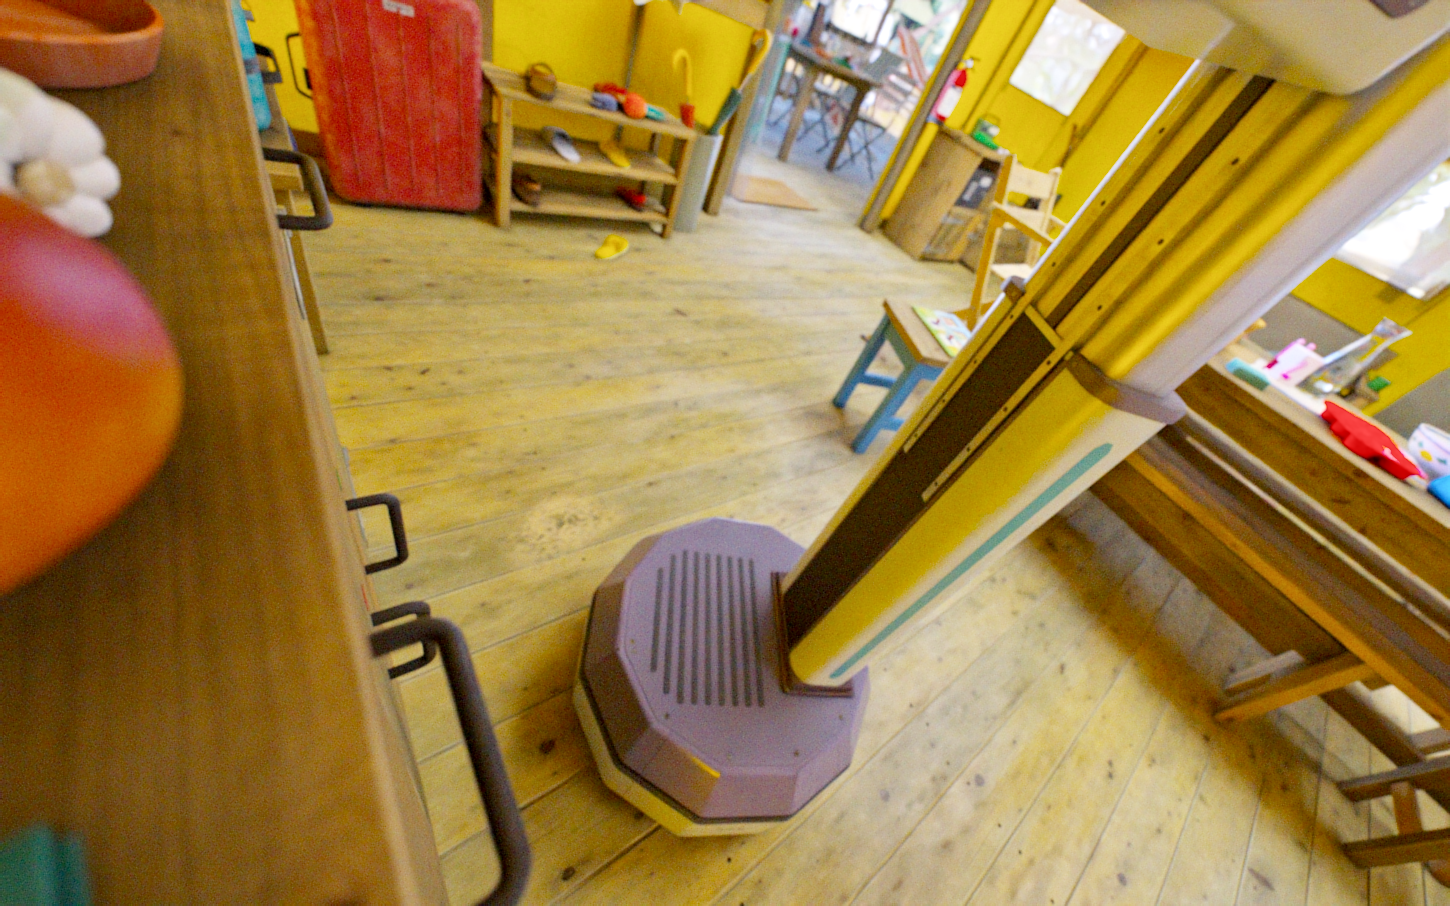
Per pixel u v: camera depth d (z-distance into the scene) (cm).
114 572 13.4
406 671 50.5
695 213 250.0
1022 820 109.0
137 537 14.1
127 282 12.2
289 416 18.2
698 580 91.2
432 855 48.7
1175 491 147.3
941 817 103.0
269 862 11.0
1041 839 107.4
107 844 10.4
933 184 343.7
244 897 10.5
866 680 91.4
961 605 146.0
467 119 168.6
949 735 116.3
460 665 23.4
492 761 21.4
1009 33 320.6
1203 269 36.8
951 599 146.2
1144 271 40.0
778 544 103.9
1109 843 112.4
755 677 82.8
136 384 11.5
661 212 236.9
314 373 52.7
